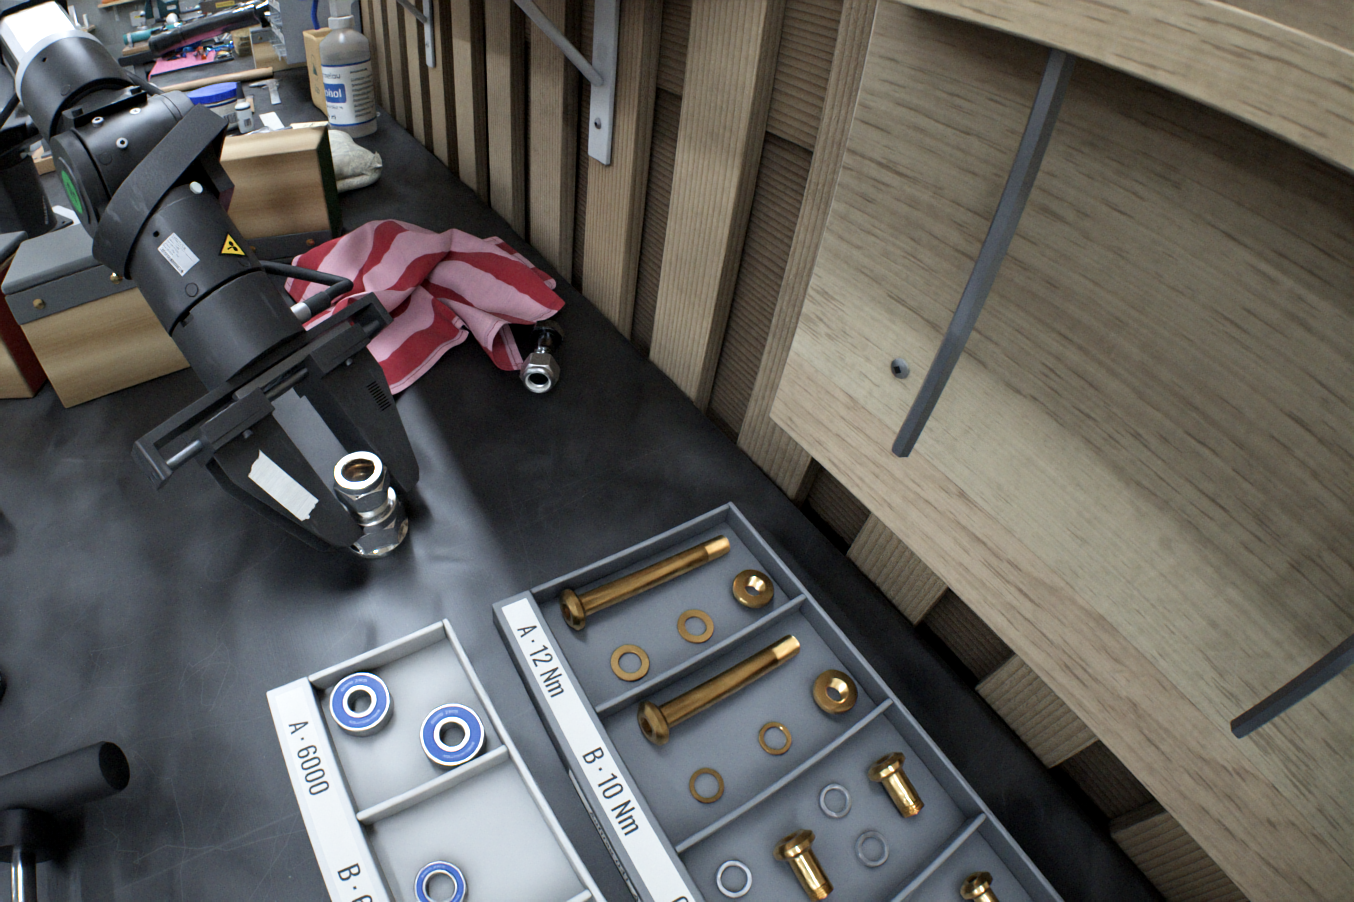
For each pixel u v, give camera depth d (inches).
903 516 8.32
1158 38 2.87
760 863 6.97
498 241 21.79
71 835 6.54
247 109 33.03
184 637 9.63
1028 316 5.88
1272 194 3.25
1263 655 3.70
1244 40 2.35
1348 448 2.94
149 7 106.93
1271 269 3.40
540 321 16.31
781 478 13.00
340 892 6.23
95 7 135.62
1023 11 3.70
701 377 14.98
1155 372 4.64
